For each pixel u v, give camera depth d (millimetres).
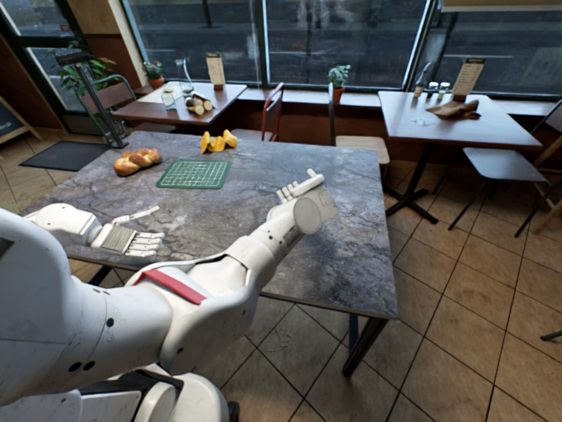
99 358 203
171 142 1345
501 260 1549
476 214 1851
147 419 644
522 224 1612
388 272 718
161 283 302
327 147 1259
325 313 1334
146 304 255
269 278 411
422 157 1641
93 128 2907
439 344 1207
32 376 161
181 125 2561
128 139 1385
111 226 691
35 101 2784
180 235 845
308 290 683
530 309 1320
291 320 1311
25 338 156
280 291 683
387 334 1247
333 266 738
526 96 1839
